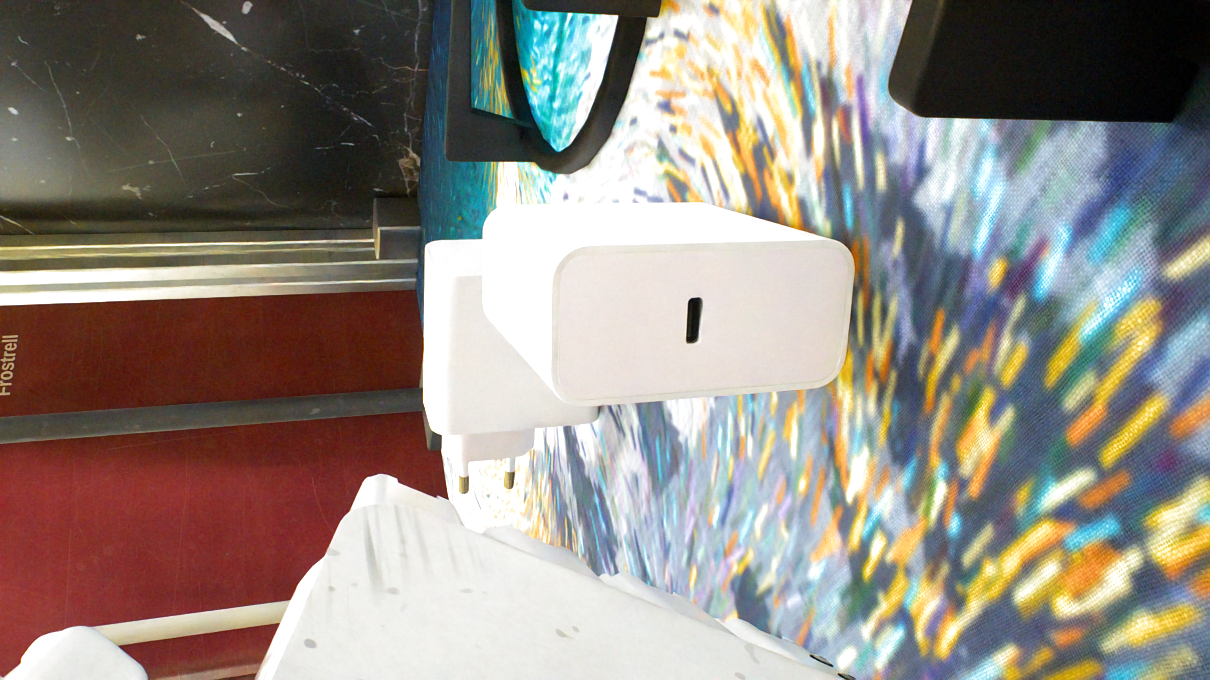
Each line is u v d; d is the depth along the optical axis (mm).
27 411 1085
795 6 202
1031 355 143
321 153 735
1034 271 142
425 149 733
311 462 1126
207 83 660
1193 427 118
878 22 174
